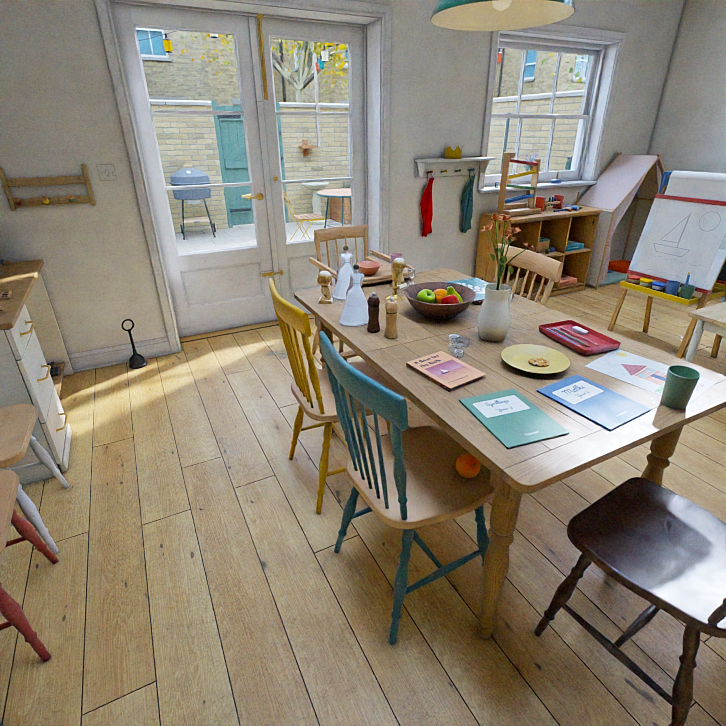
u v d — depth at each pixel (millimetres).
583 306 4120
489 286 1616
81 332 2986
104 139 2646
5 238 2615
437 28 3275
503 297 1558
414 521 1271
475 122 3713
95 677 1333
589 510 1299
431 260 4050
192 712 1251
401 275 2183
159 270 3038
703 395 1292
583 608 1516
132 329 3124
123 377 2973
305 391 1802
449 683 1313
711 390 1316
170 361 3179
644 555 1171
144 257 2984
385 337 1667
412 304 1808
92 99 2551
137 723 1229
